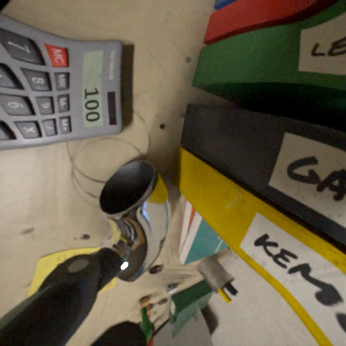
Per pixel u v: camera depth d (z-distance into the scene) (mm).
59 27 82
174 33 146
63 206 126
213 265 350
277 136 89
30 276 124
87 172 139
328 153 62
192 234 235
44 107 83
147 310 286
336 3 55
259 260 89
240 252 104
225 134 129
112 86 116
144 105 158
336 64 54
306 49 68
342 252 50
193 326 425
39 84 77
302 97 99
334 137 59
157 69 152
